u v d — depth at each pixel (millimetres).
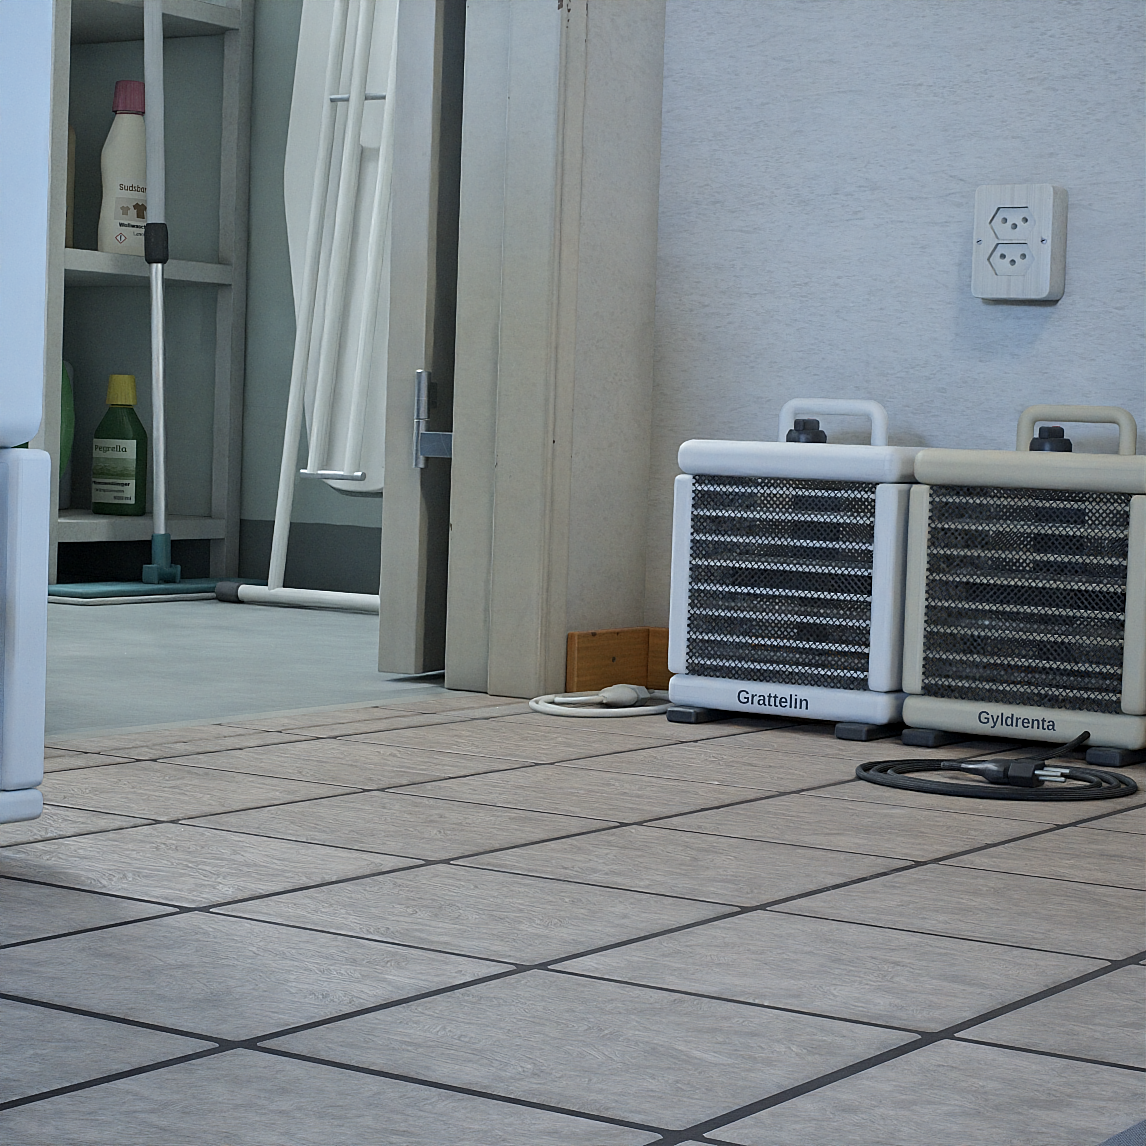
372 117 3527
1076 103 2296
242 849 1521
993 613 2121
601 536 2482
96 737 2020
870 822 1713
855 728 2168
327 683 2497
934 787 1859
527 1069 1024
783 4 2452
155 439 3569
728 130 2488
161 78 3562
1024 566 2102
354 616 3361
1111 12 2276
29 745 1446
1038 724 2098
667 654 2525
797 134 2448
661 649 2529
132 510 3781
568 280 2408
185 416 3883
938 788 1857
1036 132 2317
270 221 3785
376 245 3427
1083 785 1889
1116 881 1513
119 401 3782
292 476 3498
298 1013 1107
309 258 3512
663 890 1434
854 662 2186
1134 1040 1109
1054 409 2175
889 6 2393
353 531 3716
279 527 3492
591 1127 942
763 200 2469
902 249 2392
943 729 2151
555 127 2379
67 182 3844
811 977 1216
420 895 1393
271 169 3782
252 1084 986
